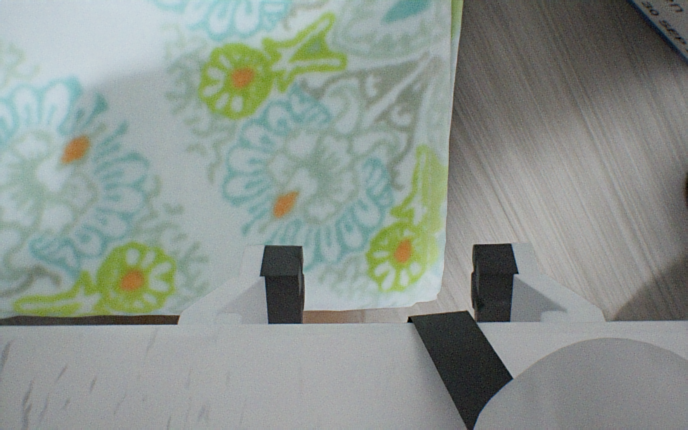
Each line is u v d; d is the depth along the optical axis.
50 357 0.194
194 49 0.302
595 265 0.399
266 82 0.313
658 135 0.397
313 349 0.195
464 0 0.364
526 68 0.376
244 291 0.229
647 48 0.389
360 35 0.311
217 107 0.307
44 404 0.182
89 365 0.192
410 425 0.176
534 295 0.228
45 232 0.295
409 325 0.203
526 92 0.377
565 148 0.386
